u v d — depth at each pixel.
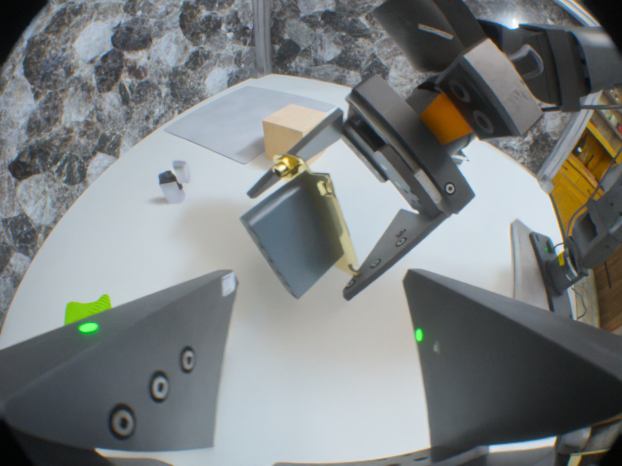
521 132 0.059
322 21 0.464
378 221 0.311
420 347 0.076
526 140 0.419
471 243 0.299
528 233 0.299
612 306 0.813
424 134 0.113
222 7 0.369
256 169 0.361
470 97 0.073
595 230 0.137
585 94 0.053
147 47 0.291
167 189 0.288
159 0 0.215
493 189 0.382
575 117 0.241
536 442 0.115
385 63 0.502
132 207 0.311
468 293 0.054
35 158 0.176
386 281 0.262
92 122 0.282
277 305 0.241
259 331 0.224
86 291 0.220
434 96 0.120
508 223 0.331
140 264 0.255
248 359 0.207
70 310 0.187
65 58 0.125
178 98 0.470
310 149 0.137
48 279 0.215
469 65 0.056
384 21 0.102
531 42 0.058
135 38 0.247
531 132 0.392
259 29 0.524
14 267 0.170
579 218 0.169
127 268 0.250
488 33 0.082
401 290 0.256
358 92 0.111
